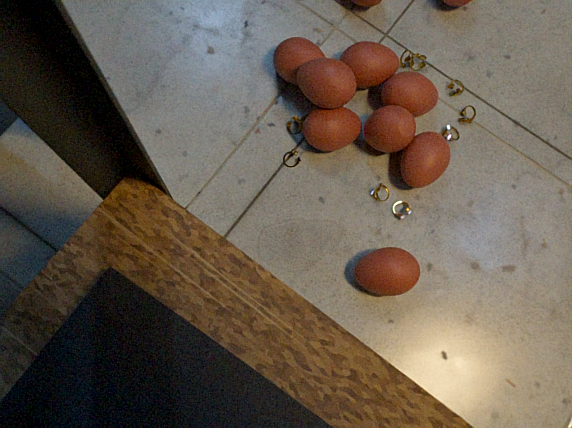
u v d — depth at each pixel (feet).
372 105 2.540
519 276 2.388
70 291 1.375
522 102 2.575
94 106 1.095
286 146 2.475
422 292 2.352
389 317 2.322
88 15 2.576
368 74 2.400
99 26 2.566
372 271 2.198
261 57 2.569
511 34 2.653
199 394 1.287
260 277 1.403
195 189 2.410
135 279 1.388
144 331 1.314
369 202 2.433
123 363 1.295
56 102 1.021
